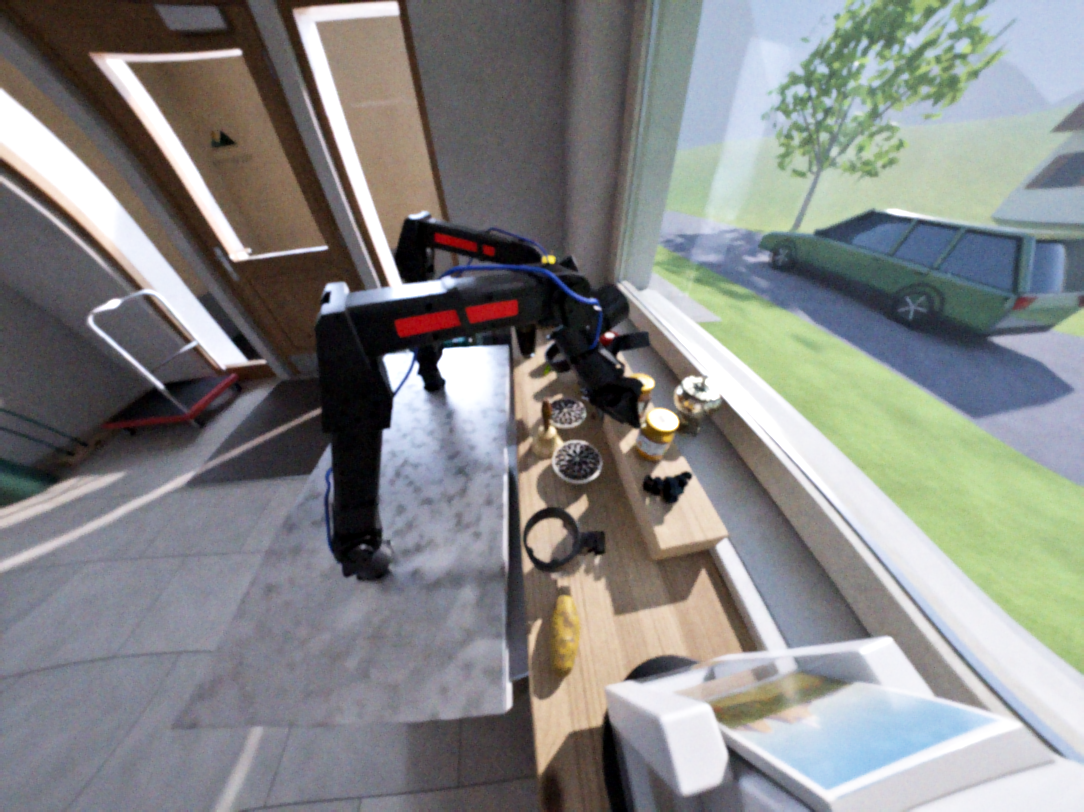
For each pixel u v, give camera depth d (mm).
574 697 329
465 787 648
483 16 1053
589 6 779
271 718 275
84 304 1501
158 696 736
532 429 704
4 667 786
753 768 121
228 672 303
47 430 1452
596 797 258
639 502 486
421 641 348
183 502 1303
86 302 1496
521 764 687
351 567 346
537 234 1753
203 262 1517
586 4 801
